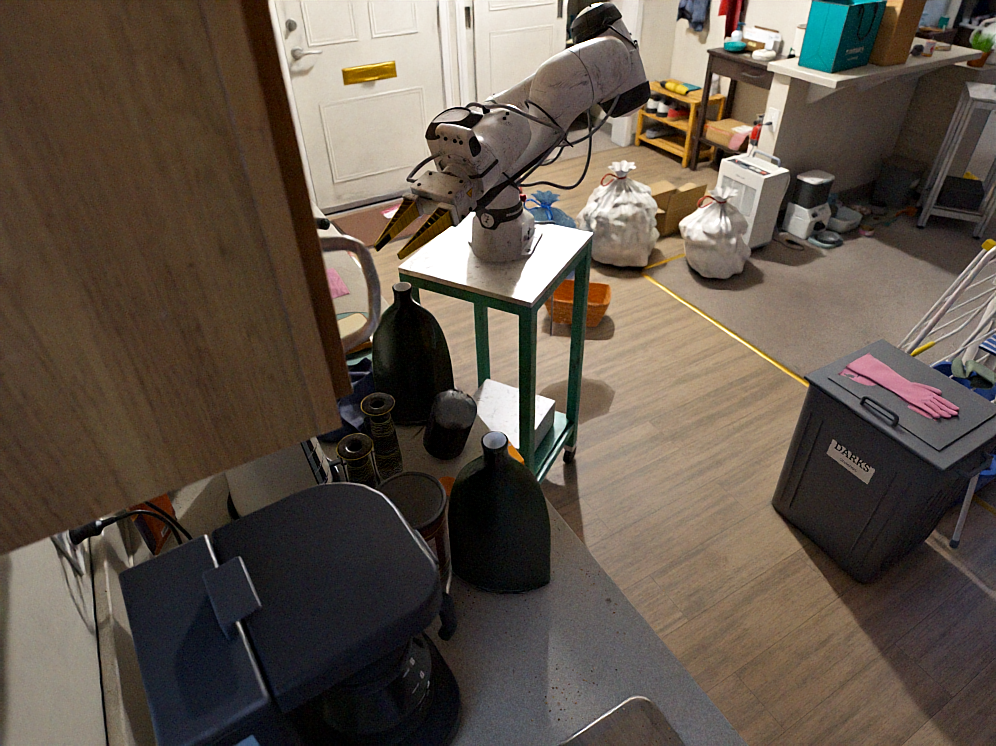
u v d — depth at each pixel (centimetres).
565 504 216.7
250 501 92.8
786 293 319.2
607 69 111.8
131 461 42.6
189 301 38.7
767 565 196.3
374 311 52.1
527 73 417.0
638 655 82.1
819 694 165.1
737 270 329.0
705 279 330.9
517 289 152.9
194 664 49.4
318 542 58.4
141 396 40.4
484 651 82.9
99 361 37.8
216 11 31.2
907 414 166.6
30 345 35.3
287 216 38.9
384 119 382.3
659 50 456.3
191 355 40.7
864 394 173.2
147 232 35.3
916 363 184.1
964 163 397.8
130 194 33.8
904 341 194.4
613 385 265.3
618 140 489.2
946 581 190.2
